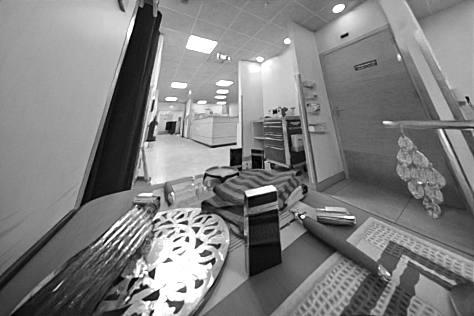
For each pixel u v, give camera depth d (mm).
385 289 114
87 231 200
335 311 103
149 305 109
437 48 2572
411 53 1262
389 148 1817
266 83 4192
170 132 14237
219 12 2388
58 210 317
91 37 327
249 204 147
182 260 144
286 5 2306
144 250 158
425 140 1586
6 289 131
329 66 2648
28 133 208
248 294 118
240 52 3790
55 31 224
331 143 2232
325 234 159
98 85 405
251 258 134
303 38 2724
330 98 2542
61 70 251
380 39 2062
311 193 273
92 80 366
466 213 1293
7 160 184
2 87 164
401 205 1452
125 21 534
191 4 2202
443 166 1463
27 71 190
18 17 168
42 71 213
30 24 183
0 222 189
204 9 2311
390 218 1277
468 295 104
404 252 144
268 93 4044
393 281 120
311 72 2522
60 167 297
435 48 2591
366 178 1963
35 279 138
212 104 13237
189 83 6403
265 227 145
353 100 2236
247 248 136
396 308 103
